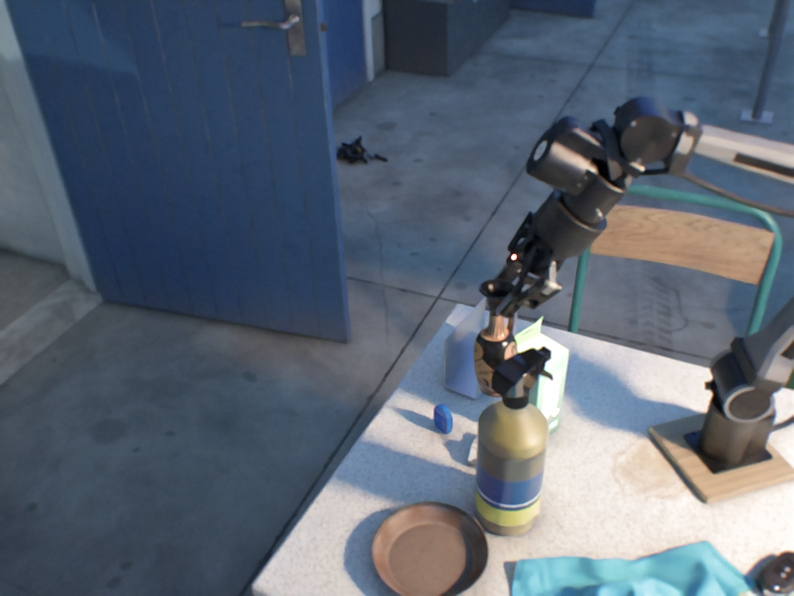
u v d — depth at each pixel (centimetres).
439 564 99.8
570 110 397.1
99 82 224.3
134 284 268.6
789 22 493.7
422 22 428.9
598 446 115.3
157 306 271.4
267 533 195.8
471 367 129.9
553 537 102.9
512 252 101.1
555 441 116.5
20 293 284.6
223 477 211.0
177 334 261.9
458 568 99.2
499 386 89.9
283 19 195.9
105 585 185.7
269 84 207.6
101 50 217.8
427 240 303.1
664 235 161.7
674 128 82.6
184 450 219.5
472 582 96.3
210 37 205.0
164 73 215.8
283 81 205.8
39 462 218.0
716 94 406.4
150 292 268.4
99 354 255.0
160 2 203.6
